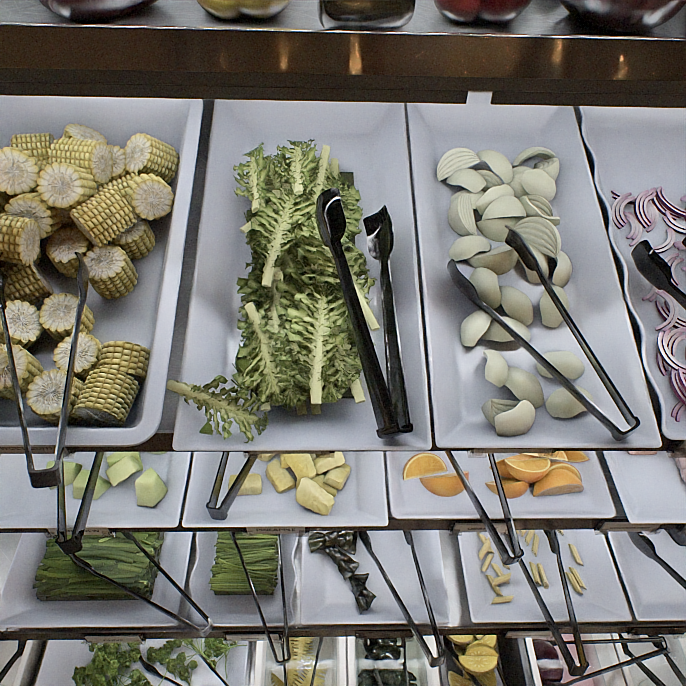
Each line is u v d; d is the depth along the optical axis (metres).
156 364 0.547
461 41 0.479
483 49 0.484
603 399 0.616
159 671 1.131
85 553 0.957
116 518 0.794
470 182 0.714
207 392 0.564
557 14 0.548
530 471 0.831
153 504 0.818
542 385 0.626
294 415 0.602
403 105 0.761
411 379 0.597
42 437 0.512
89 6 0.477
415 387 0.590
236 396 0.556
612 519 0.830
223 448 0.549
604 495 0.841
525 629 0.931
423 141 0.758
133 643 1.127
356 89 0.518
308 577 0.954
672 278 0.688
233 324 0.647
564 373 0.619
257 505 0.834
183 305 0.662
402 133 0.740
